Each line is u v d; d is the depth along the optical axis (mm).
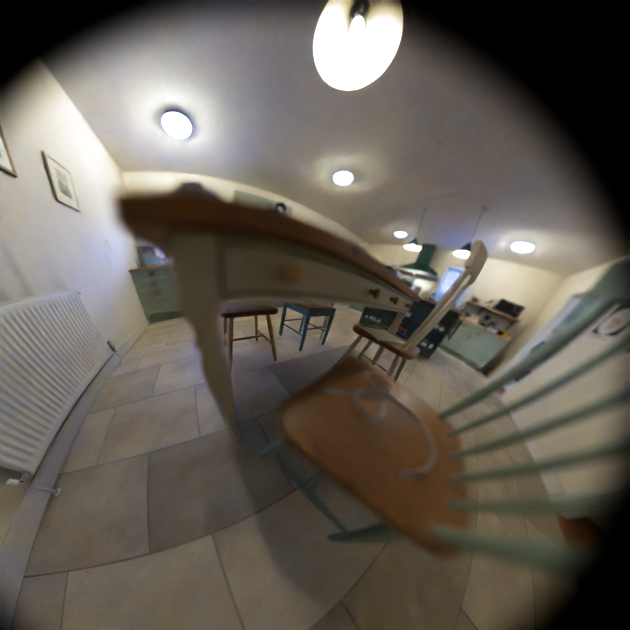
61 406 332
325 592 152
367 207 1486
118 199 50
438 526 66
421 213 1050
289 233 144
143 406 642
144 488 339
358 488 130
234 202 97
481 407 704
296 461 515
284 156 818
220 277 182
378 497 116
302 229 146
